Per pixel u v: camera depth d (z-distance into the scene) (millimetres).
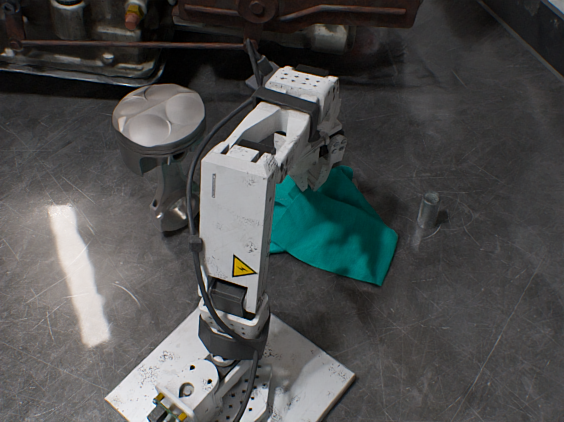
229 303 555
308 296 722
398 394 652
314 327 699
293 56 967
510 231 768
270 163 489
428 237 766
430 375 663
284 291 726
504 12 990
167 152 636
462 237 764
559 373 661
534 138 856
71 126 890
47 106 915
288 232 744
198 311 699
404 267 741
